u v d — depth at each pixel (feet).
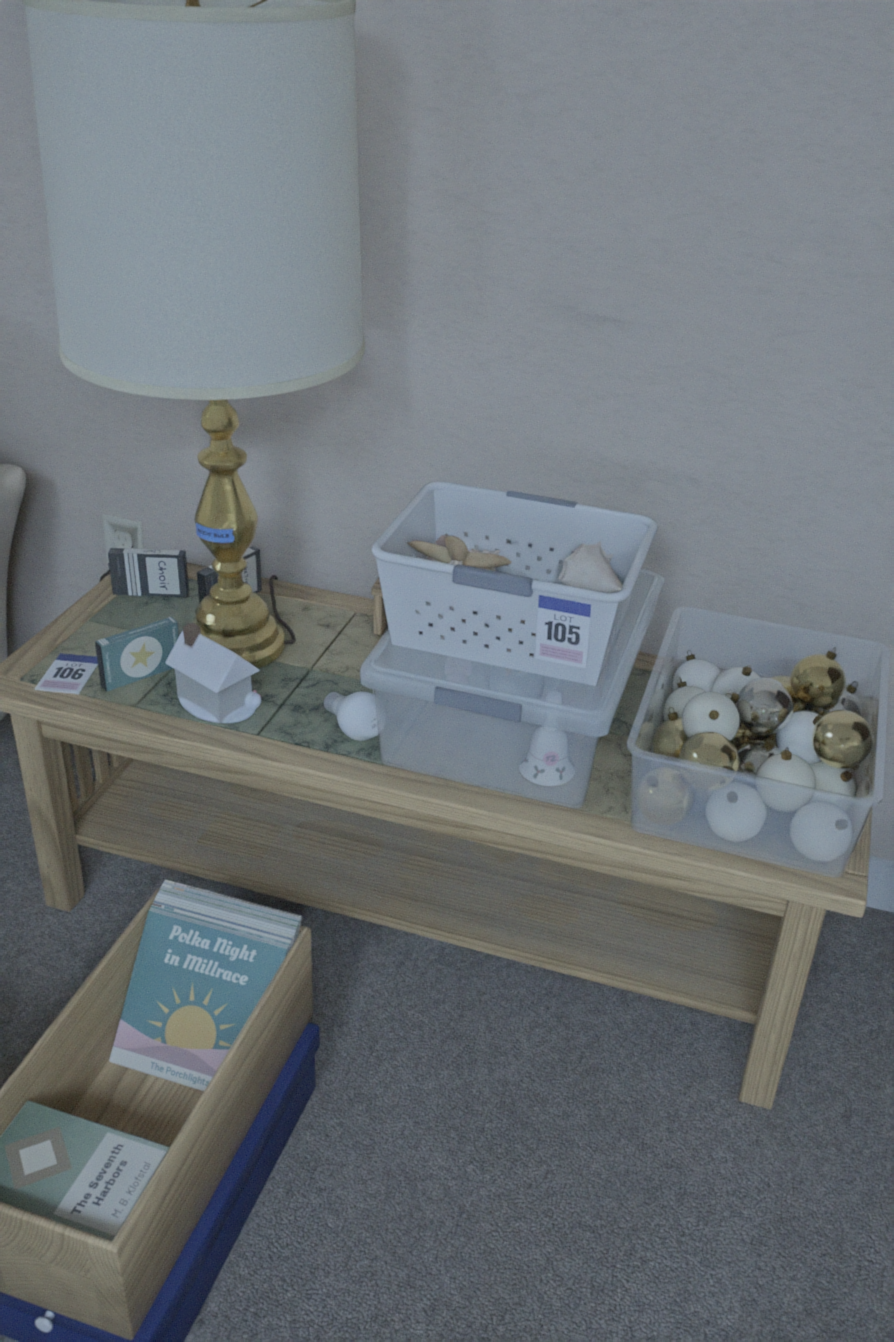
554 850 4.776
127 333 4.252
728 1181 4.802
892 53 4.322
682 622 5.709
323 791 5.004
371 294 5.380
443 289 5.266
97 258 4.165
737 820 4.396
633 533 4.824
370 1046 5.292
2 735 7.080
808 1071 5.267
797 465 5.167
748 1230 4.628
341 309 4.493
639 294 5.017
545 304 5.160
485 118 4.861
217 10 3.732
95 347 4.351
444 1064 5.226
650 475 5.395
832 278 4.755
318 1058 5.228
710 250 4.845
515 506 4.929
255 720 5.086
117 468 6.283
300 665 5.457
